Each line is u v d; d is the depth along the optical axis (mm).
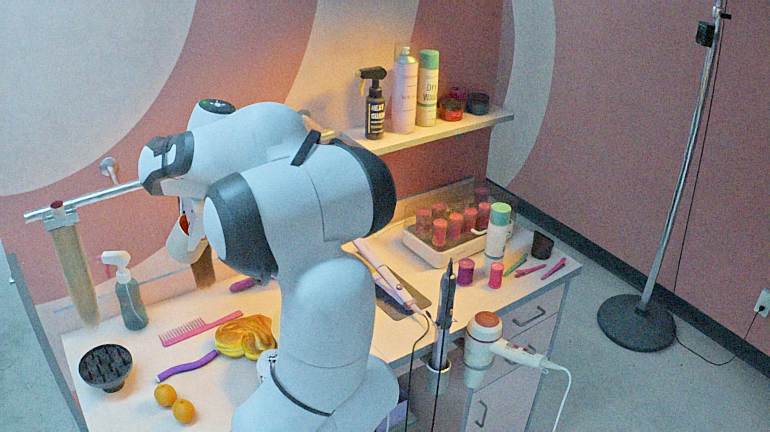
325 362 642
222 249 594
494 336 1356
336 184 625
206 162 759
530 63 3168
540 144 3289
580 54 2860
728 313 2492
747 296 2381
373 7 1461
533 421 2209
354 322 618
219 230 585
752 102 2135
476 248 1684
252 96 1383
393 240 1747
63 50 1063
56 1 1007
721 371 2397
